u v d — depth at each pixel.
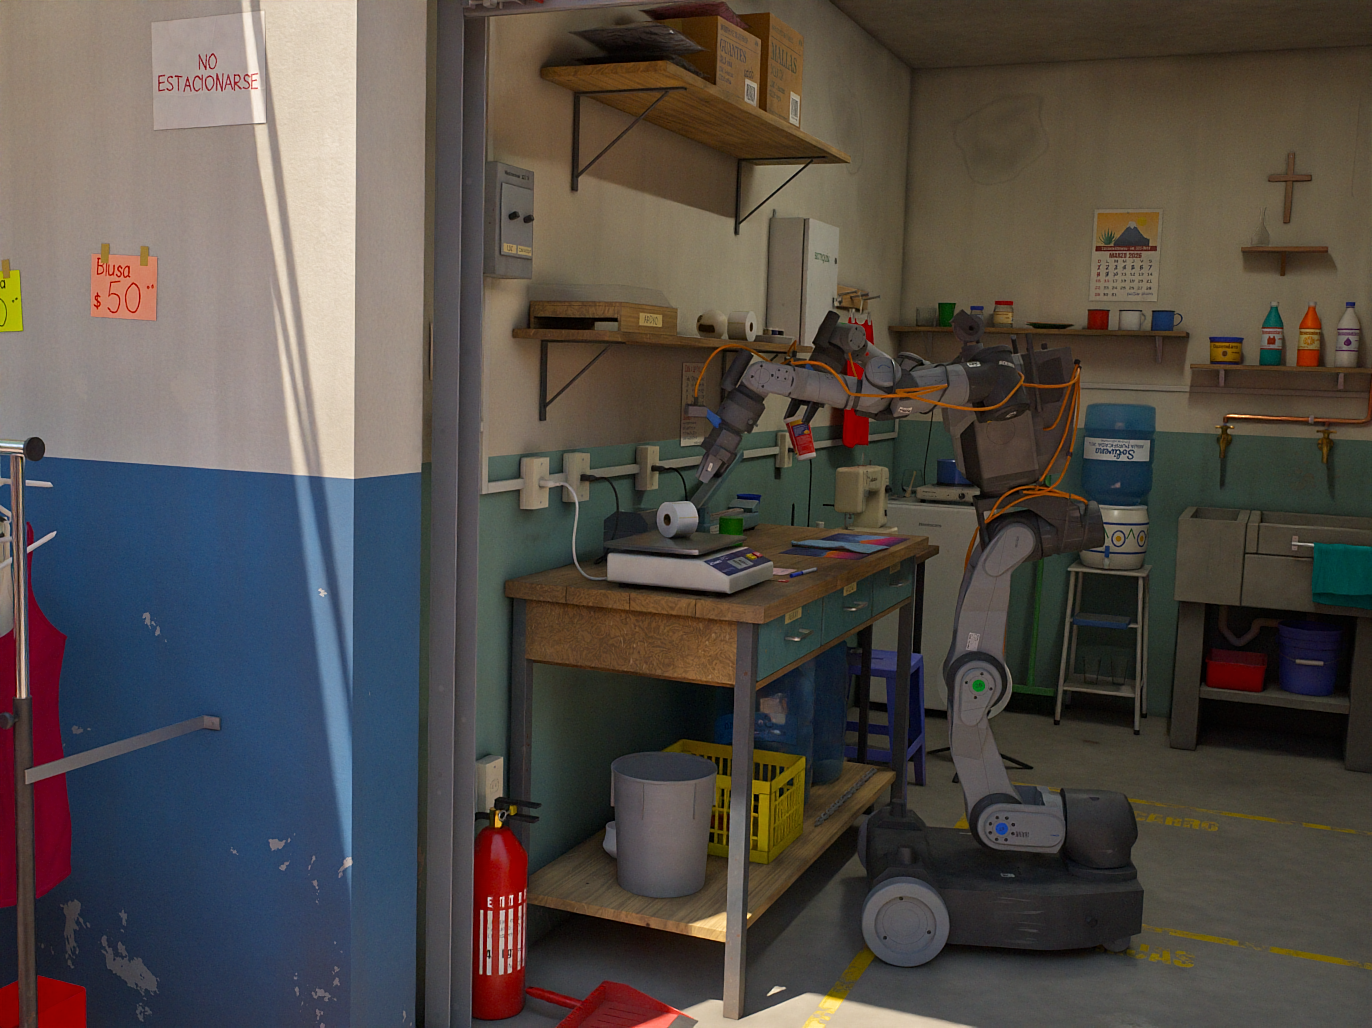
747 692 2.889
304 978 2.485
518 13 2.529
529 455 3.141
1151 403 5.651
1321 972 3.295
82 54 2.499
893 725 4.393
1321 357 5.396
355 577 2.376
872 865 3.395
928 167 5.915
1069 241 5.719
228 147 2.393
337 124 2.304
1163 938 3.467
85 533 2.594
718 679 2.911
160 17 2.425
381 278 2.384
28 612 2.310
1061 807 3.418
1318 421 5.399
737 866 2.931
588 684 3.496
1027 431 3.262
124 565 2.564
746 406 3.051
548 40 3.089
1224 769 4.993
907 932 3.256
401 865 2.566
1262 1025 3.014
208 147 2.410
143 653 2.565
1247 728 5.594
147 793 2.590
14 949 2.760
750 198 4.285
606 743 3.616
